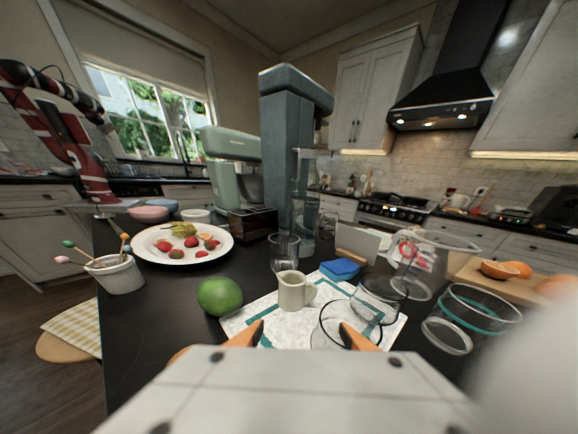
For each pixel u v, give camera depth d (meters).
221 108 2.219
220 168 0.655
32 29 1.213
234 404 0.052
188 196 1.911
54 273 1.434
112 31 1.473
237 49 2.080
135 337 0.233
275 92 0.423
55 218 1.320
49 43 1.275
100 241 0.465
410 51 1.400
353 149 1.996
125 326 0.246
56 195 1.278
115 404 0.170
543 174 1.367
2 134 1.290
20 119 1.315
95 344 0.463
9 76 0.909
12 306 1.285
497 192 1.567
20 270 1.302
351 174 2.415
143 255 0.379
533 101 1.116
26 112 1.014
